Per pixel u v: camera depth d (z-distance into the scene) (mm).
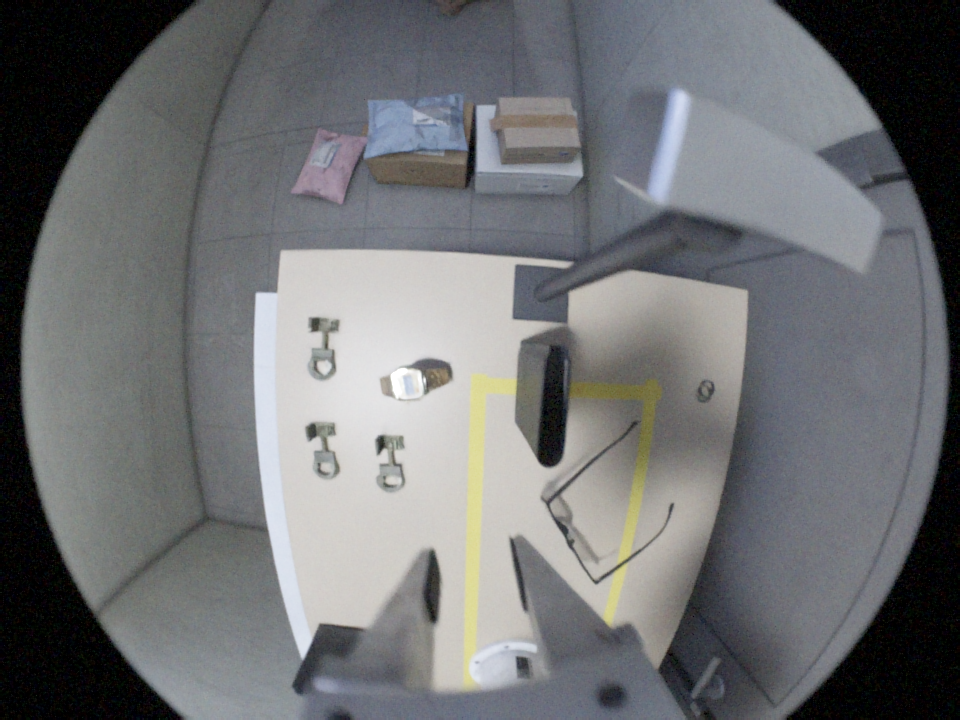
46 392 438
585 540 410
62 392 525
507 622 417
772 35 252
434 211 1232
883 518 196
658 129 57
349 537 391
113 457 755
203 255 1177
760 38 287
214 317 1206
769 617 344
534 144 928
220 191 1155
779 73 292
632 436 401
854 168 219
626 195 928
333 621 402
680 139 54
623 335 389
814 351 355
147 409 965
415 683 72
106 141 500
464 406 384
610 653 67
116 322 792
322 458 373
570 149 952
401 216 1225
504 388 385
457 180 1150
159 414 1034
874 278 241
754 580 406
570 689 53
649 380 396
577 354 387
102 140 473
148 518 886
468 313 375
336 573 394
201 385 1226
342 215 1209
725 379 404
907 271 179
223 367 1228
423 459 387
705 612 504
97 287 676
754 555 422
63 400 528
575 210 1263
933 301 132
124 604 542
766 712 221
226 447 1257
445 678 423
